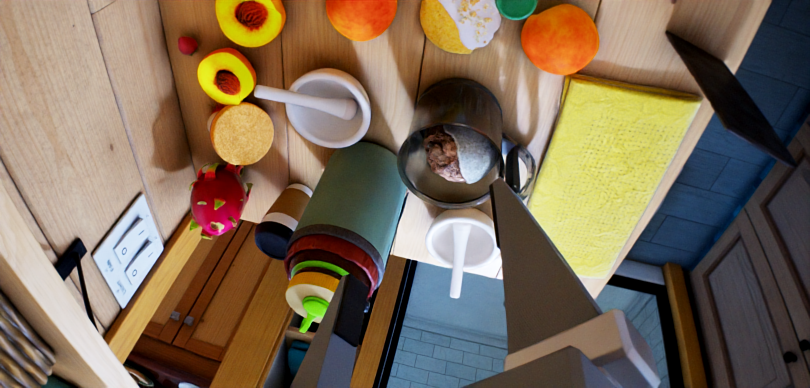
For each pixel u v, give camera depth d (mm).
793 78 996
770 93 1053
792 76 994
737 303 1196
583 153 482
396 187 550
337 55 512
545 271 110
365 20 428
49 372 296
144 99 560
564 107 452
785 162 252
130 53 510
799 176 1003
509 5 311
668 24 364
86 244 512
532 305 106
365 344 1430
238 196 630
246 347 1411
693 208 1412
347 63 516
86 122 469
